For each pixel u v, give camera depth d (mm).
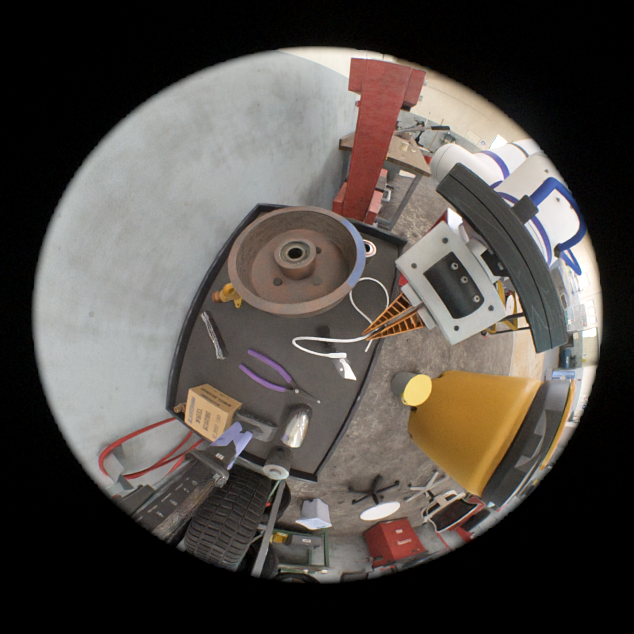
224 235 336
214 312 313
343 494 859
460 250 95
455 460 391
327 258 297
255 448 247
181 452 288
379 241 351
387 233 324
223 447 138
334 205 549
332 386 282
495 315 84
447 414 692
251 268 293
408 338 1234
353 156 304
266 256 300
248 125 141
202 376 282
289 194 524
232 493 209
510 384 402
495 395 446
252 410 269
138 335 178
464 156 72
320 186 773
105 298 93
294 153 364
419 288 137
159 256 184
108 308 102
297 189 556
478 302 88
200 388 244
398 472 913
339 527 619
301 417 231
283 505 480
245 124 133
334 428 262
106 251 73
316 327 306
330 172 786
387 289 323
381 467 952
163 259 196
